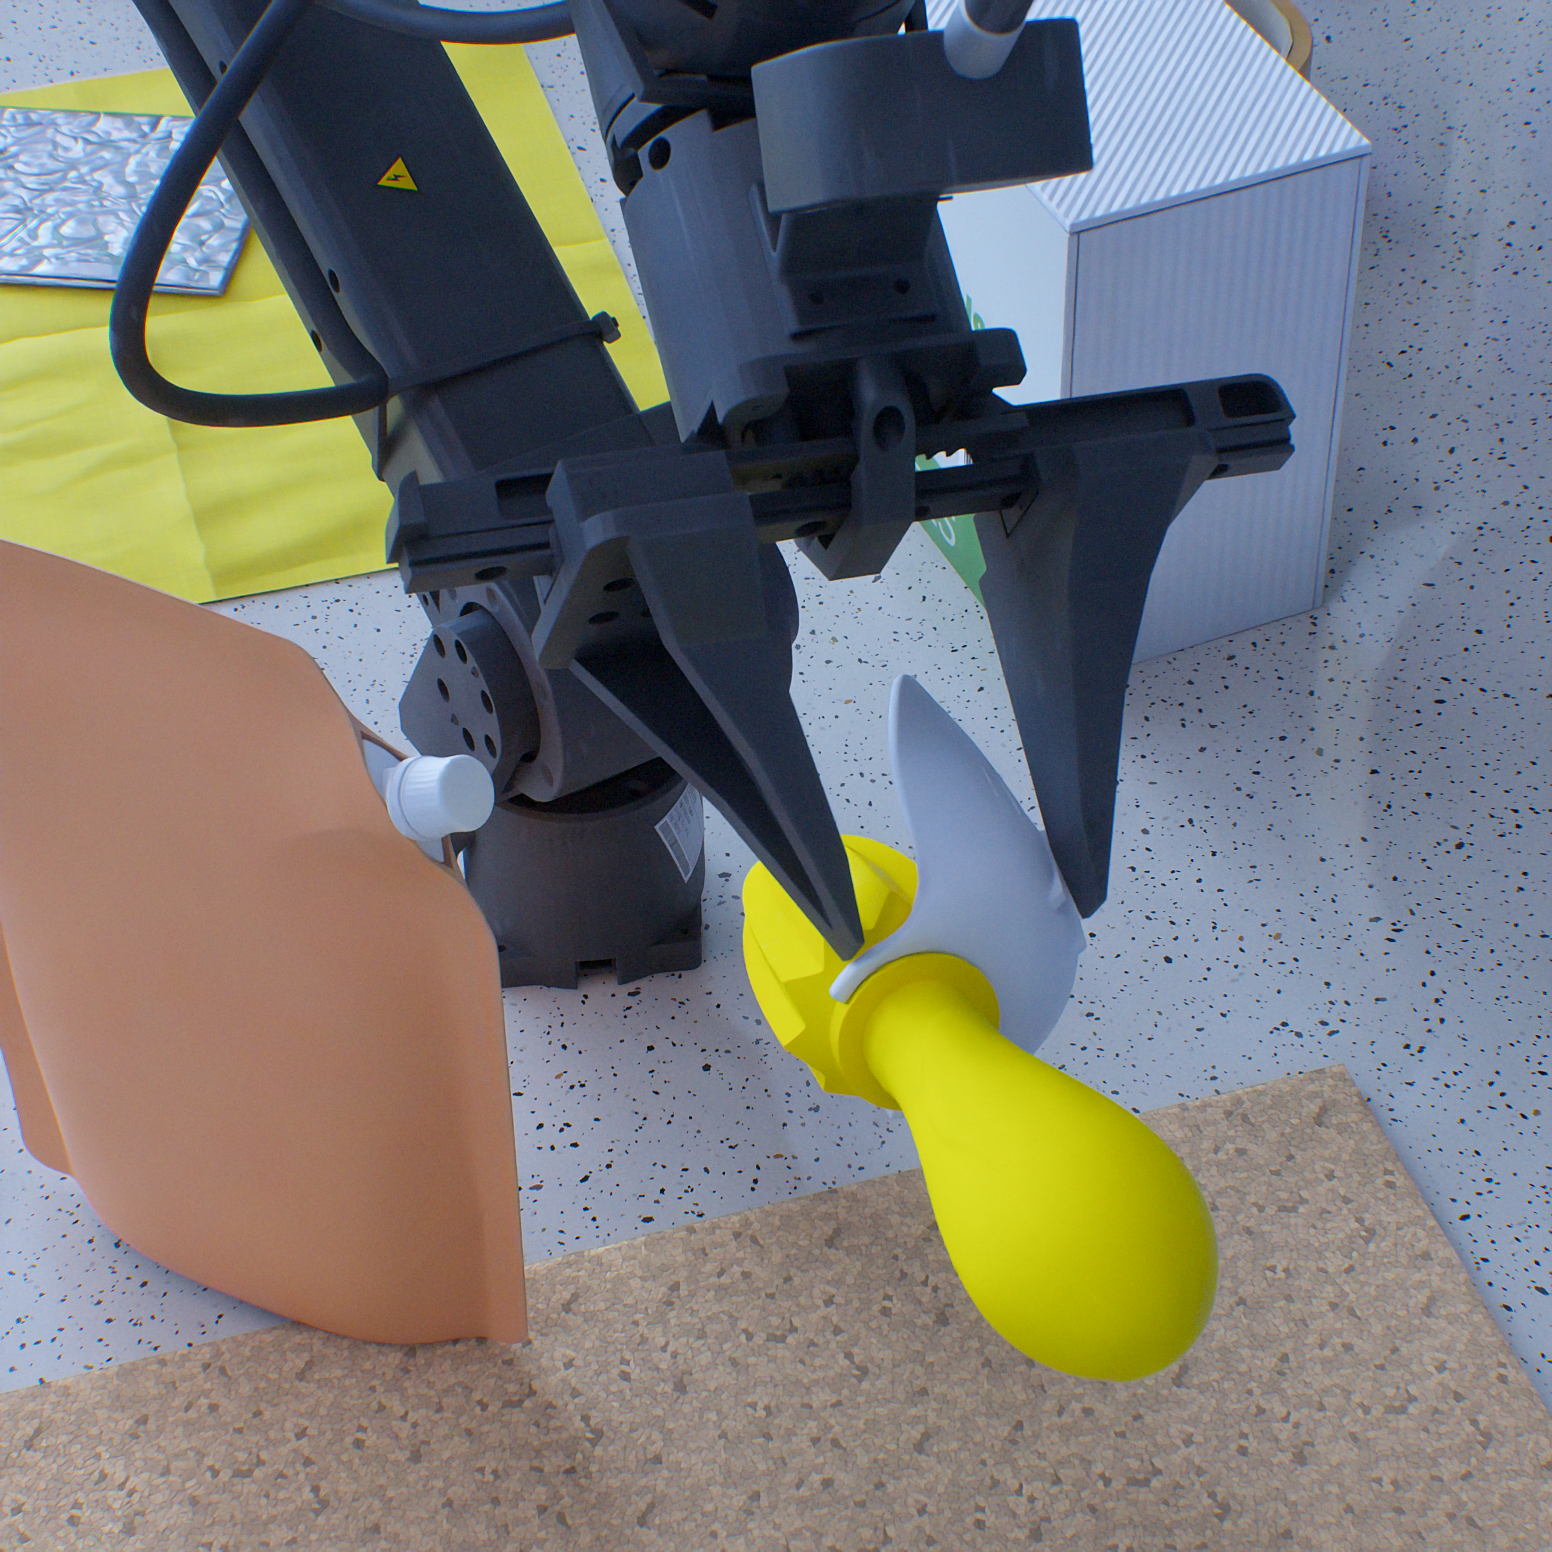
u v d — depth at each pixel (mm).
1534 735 1023
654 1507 834
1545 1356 866
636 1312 874
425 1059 805
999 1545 825
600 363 896
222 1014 809
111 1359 871
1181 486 680
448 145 907
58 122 1250
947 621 1061
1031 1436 847
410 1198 830
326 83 906
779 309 676
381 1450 846
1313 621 1059
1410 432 1123
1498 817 999
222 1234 856
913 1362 862
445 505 671
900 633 1058
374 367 876
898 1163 912
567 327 896
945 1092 632
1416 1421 848
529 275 900
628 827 923
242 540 1091
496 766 882
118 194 1217
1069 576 680
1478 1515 829
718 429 687
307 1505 835
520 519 673
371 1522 832
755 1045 942
